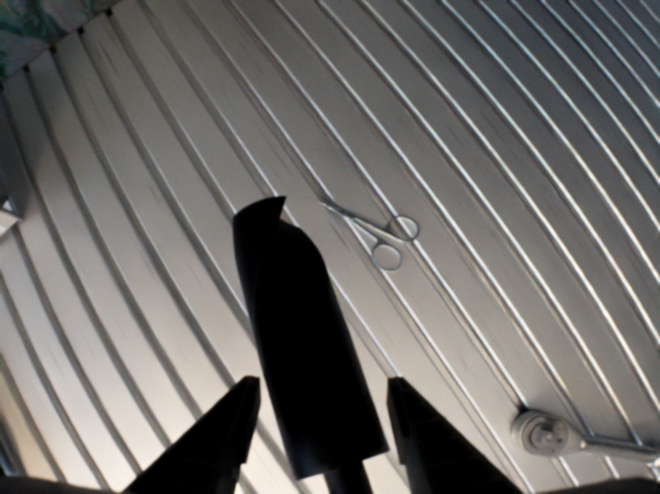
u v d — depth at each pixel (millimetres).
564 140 427
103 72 445
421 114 426
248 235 145
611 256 403
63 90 428
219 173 411
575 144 425
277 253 151
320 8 463
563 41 451
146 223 401
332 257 398
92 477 355
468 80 449
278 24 444
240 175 411
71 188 409
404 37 444
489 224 407
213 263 407
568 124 429
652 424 371
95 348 378
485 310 391
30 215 400
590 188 416
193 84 442
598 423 372
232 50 437
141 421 367
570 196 414
